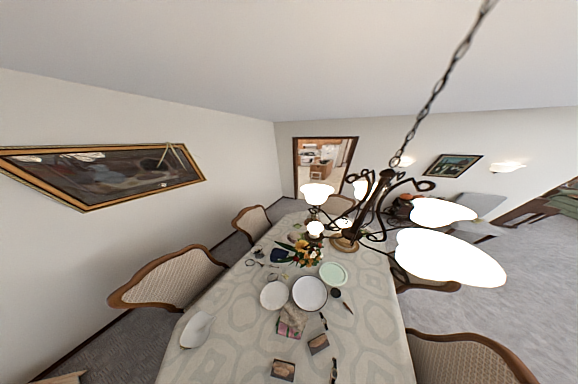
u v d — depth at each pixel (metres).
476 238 2.053
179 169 1.186
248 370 0.550
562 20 0.327
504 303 1.241
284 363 0.543
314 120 1.967
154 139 0.995
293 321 0.666
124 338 1.028
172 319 1.136
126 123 0.857
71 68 0.540
